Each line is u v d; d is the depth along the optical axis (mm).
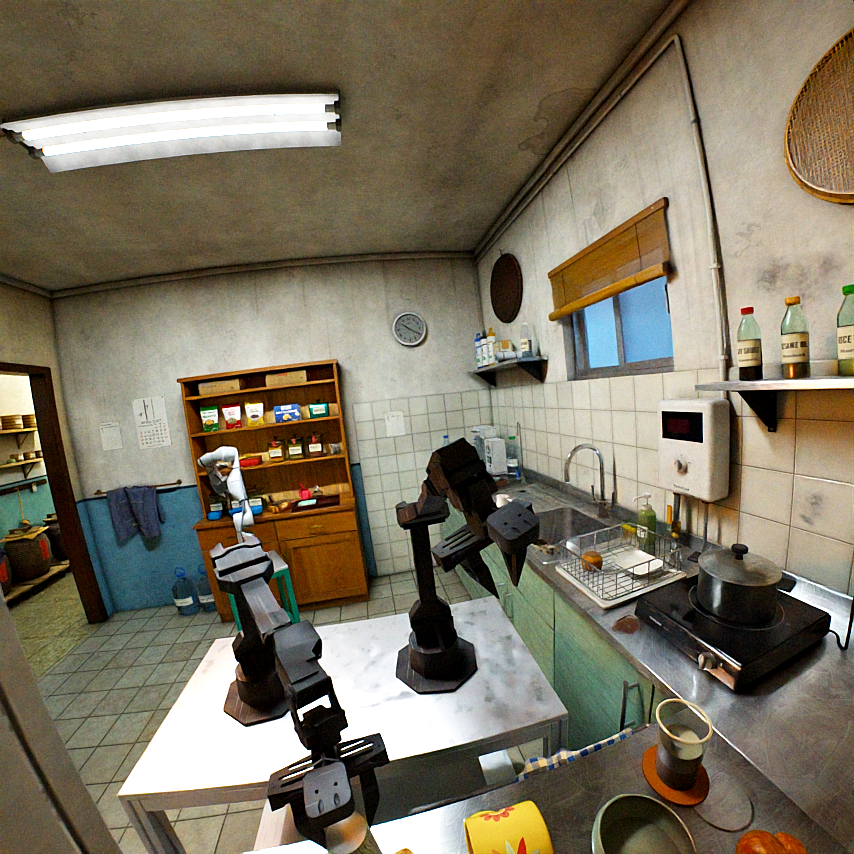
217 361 2451
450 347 2822
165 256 2026
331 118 1148
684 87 819
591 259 1415
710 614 682
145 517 2324
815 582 709
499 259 2270
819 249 628
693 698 548
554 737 615
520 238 2021
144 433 2371
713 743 458
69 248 1651
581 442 1726
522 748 1224
